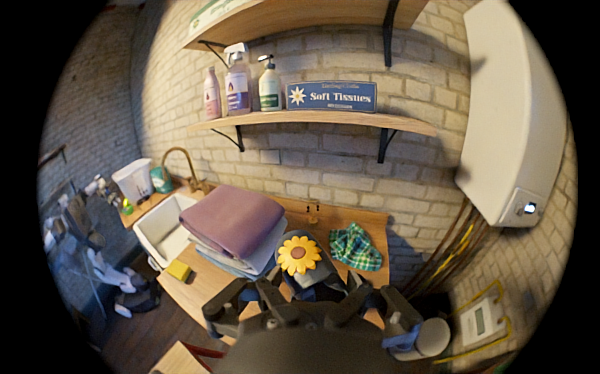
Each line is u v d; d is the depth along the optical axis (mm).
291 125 558
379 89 406
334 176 611
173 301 836
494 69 112
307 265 143
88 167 449
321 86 315
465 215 474
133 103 852
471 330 235
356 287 116
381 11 201
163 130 831
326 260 156
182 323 681
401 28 257
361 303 81
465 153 351
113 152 799
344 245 503
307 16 277
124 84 659
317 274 136
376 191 583
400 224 619
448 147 402
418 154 459
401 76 360
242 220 388
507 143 147
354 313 71
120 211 624
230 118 369
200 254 469
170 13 303
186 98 628
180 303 286
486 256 482
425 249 639
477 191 283
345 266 463
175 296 301
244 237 352
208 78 410
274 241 441
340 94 311
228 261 377
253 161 695
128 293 547
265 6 206
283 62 444
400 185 535
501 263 319
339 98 316
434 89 335
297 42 392
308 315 74
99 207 625
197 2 287
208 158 785
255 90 524
